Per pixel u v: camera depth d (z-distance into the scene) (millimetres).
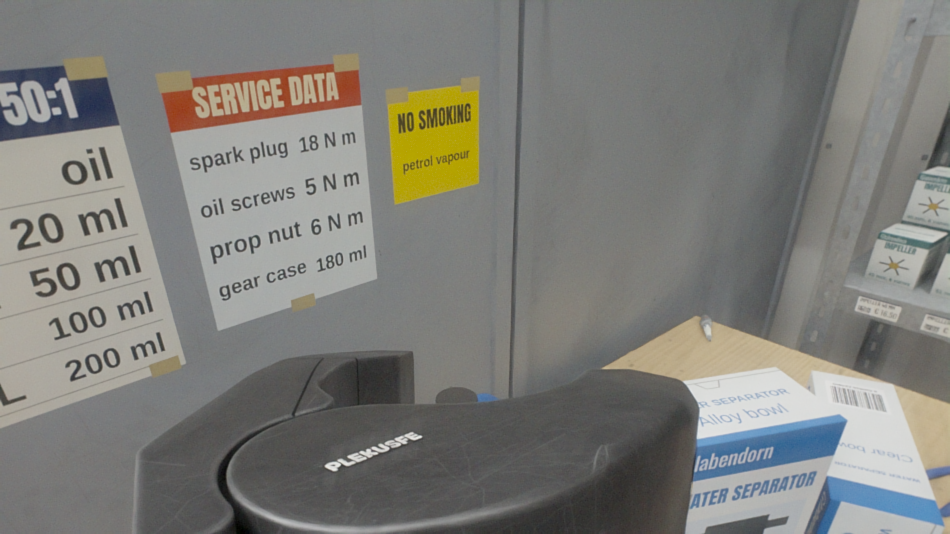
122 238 512
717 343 1081
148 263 534
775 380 511
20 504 541
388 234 689
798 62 1148
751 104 1094
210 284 578
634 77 857
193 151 522
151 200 516
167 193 522
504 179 758
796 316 1637
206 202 546
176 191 527
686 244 1134
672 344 1085
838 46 1224
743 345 1070
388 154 649
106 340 535
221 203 555
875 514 506
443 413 102
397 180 668
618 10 786
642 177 962
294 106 564
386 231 686
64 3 429
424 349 796
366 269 687
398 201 680
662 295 1149
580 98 803
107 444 572
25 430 521
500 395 923
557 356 999
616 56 817
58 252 485
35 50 428
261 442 91
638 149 927
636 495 92
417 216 706
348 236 656
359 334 718
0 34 413
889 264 1025
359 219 656
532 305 906
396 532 67
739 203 1210
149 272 537
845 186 1426
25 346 495
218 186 547
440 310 788
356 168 630
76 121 460
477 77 683
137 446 593
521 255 832
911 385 1466
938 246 1001
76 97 454
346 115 600
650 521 98
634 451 89
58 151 459
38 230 471
